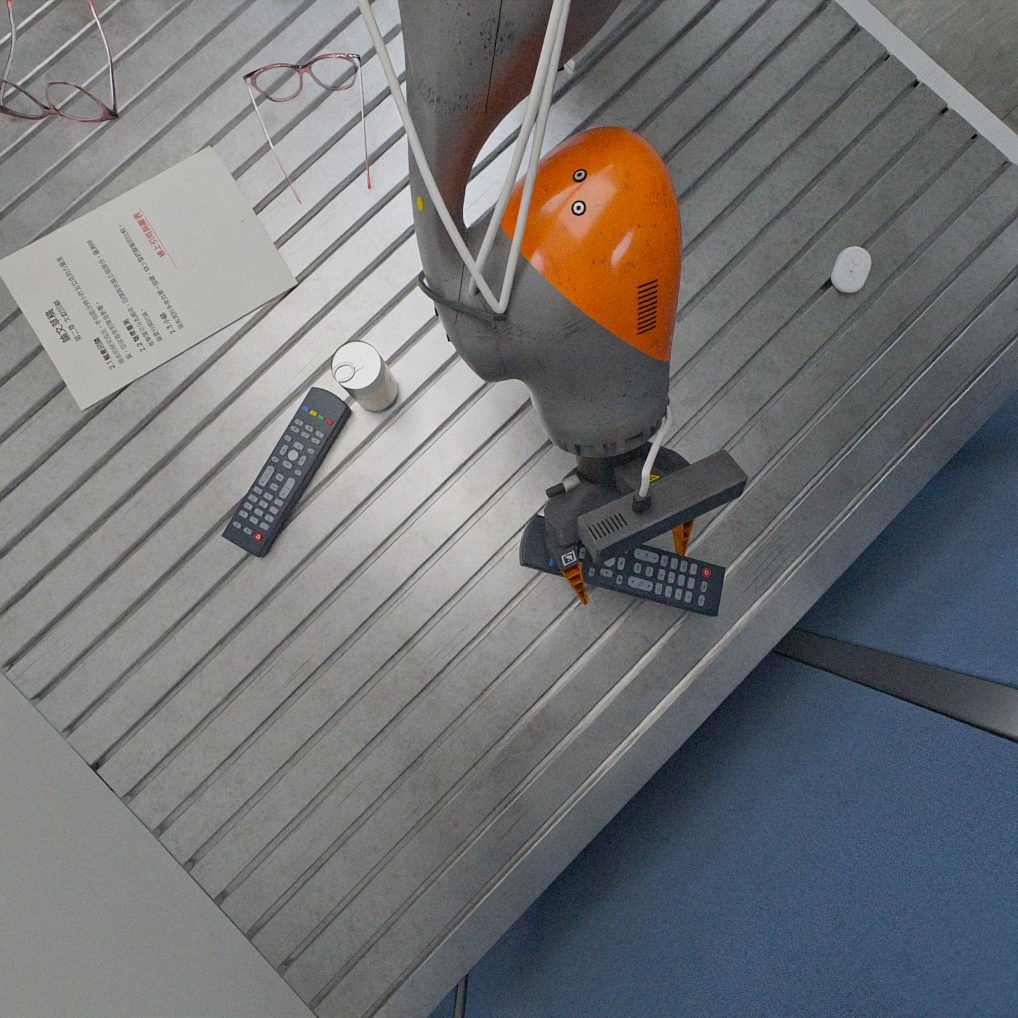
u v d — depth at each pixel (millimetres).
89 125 750
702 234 764
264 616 701
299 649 699
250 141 752
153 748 686
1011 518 805
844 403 736
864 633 855
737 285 746
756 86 770
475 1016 848
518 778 691
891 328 745
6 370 721
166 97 755
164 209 739
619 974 690
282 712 704
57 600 699
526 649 715
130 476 713
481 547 713
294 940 671
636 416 422
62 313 726
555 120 761
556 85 765
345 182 755
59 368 720
